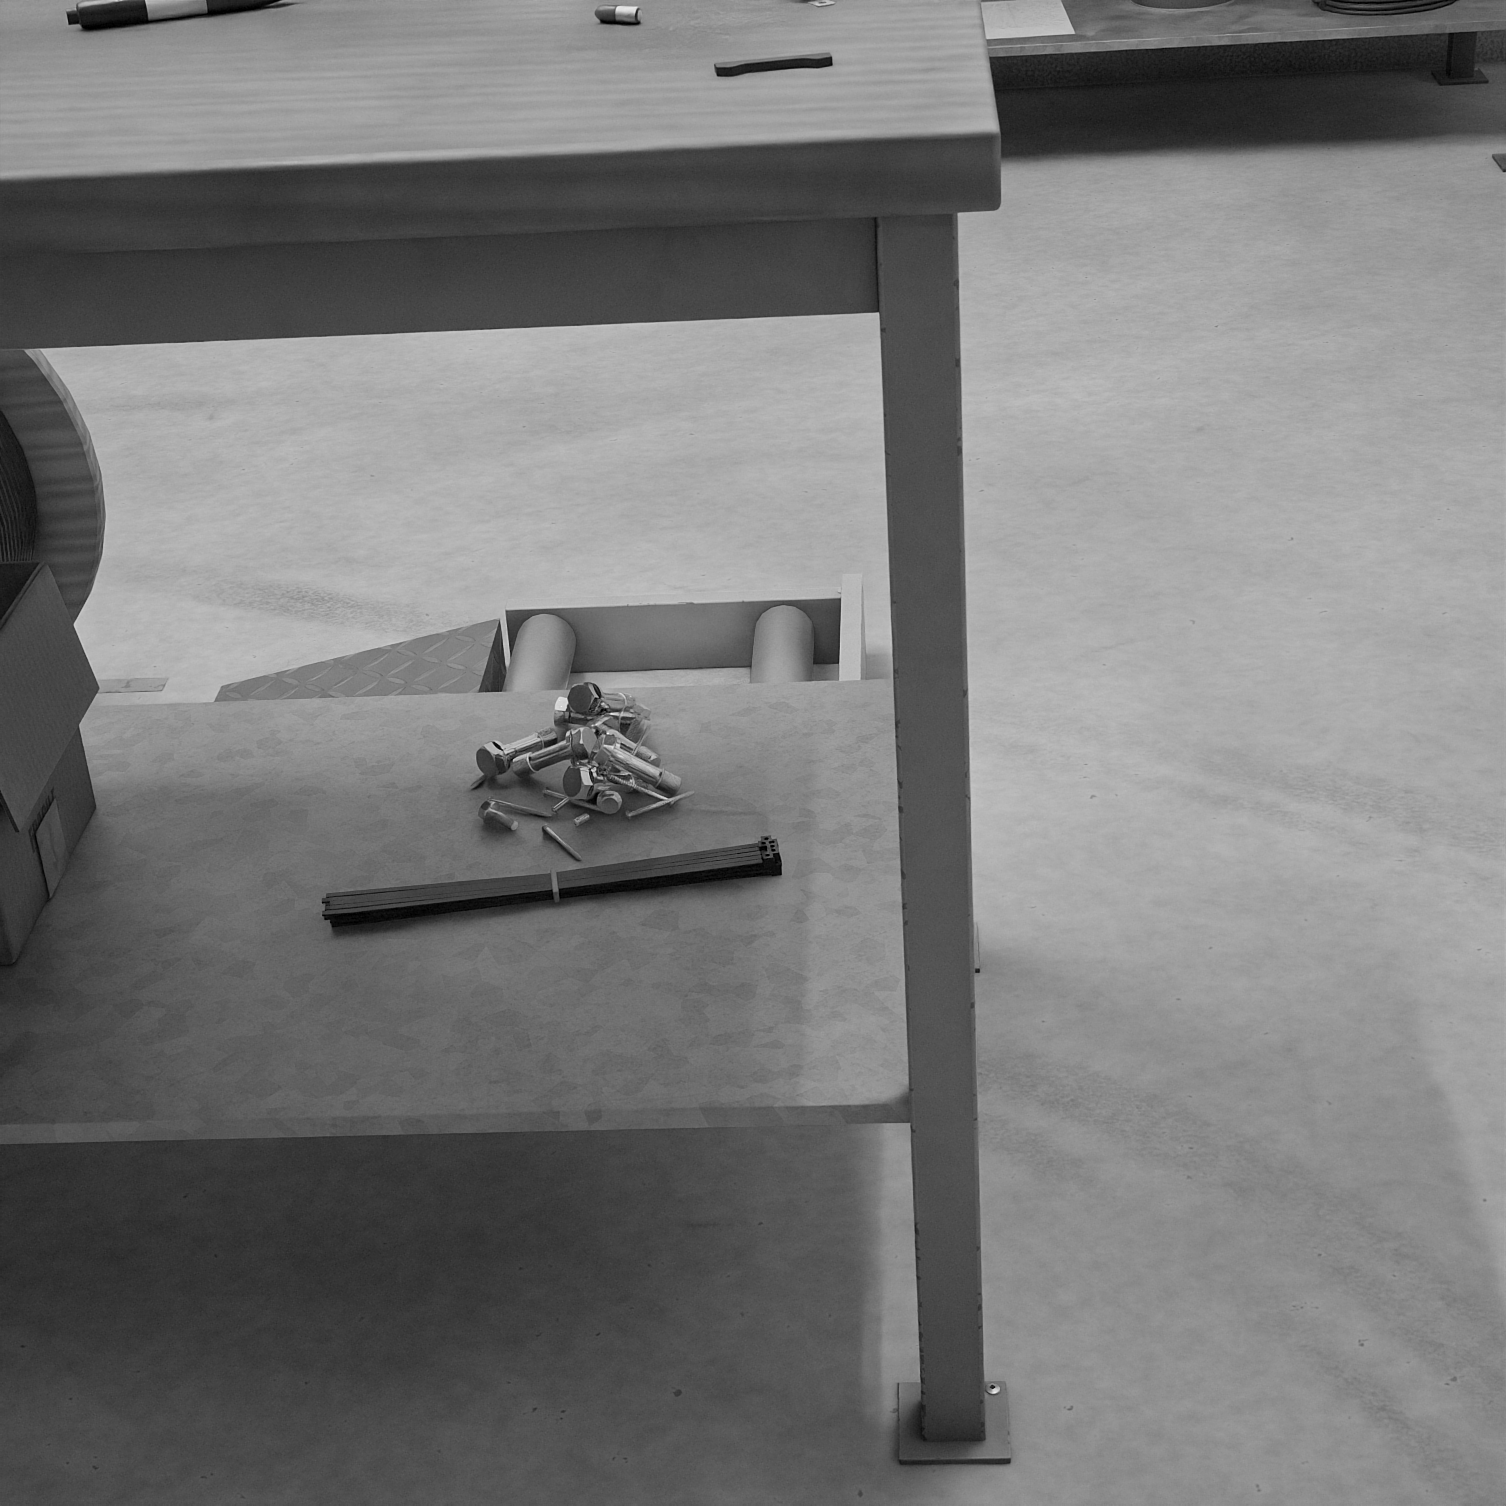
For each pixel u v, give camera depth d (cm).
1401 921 213.4
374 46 141.9
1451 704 245.3
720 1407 168.4
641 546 288.8
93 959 173.0
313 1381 172.9
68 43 146.7
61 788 183.3
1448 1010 202.0
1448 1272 175.5
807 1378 170.2
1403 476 292.8
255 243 124.4
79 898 180.0
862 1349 172.3
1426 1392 165.7
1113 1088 195.8
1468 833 224.8
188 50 143.7
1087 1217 182.8
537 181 122.3
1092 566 277.0
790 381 331.1
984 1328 173.4
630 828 183.8
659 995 165.1
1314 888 218.6
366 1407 170.4
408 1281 181.2
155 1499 164.3
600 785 184.5
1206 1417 164.9
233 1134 156.9
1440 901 215.7
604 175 122.0
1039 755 241.5
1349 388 317.2
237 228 124.0
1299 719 244.6
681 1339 174.3
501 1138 195.0
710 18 142.9
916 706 138.4
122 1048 163.6
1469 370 319.9
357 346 352.7
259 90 134.9
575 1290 179.3
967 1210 154.7
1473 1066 195.5
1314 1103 192.7
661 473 306.9
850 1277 178.7
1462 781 232.6
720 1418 167.5
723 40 138.3
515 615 259.4
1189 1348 170.5
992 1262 179.2
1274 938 212.3
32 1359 176.6
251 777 193.9
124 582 288.7
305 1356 175.1
